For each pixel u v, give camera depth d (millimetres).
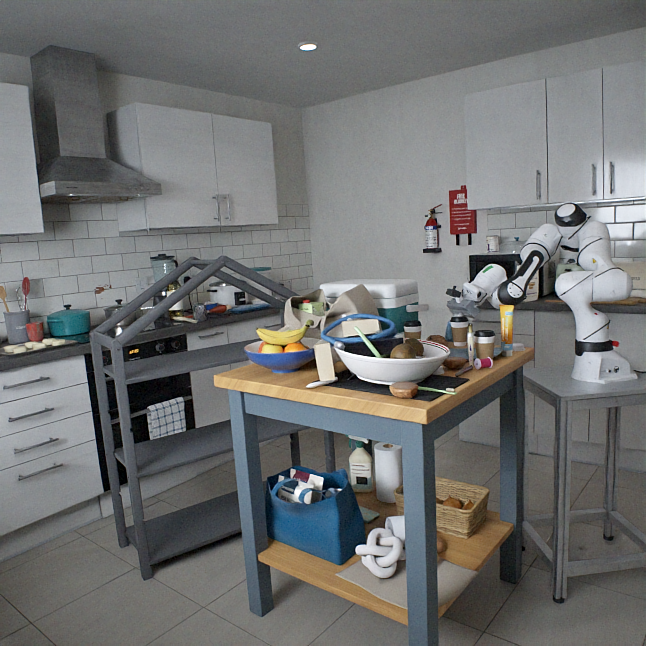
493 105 3267
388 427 1499
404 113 3993
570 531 2394
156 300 3370
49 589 2199
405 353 1512
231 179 3603
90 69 2906
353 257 4486
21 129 2571
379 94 4095
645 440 2796
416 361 1485
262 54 3152
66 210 3089
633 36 3014
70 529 2667
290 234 4538
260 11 2545
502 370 1741
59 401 2536
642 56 3004
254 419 1894
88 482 2666
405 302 2082
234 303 3601
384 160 4161
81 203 3159
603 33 3065
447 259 3971
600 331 1927
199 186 3407
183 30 2705
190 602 2081
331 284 2177
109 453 2428
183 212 3325
